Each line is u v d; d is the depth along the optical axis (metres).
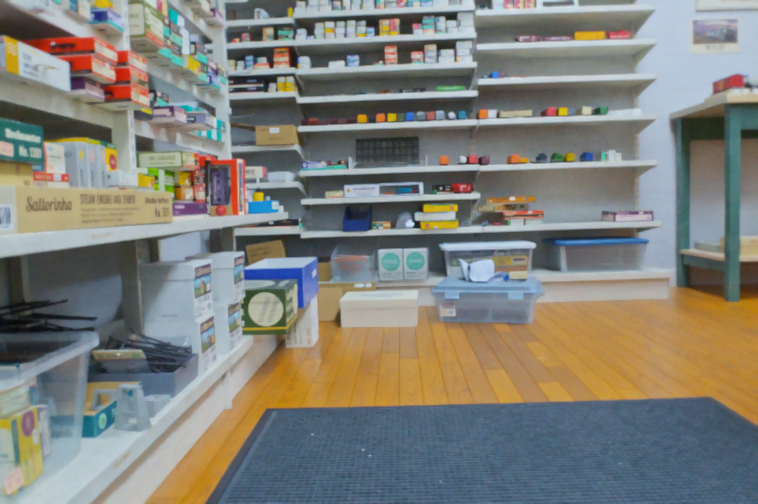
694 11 2.908
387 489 0.959
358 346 1.964
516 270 2.664
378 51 2.942
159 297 1.203
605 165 2.720
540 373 1.586
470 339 2.007
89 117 1.232
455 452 1.093
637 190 2.971
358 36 2.737
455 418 1.268
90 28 1.242
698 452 1.043
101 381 1.064
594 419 1.226
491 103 2.974
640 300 2.628
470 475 0.999
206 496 0.963
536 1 2.698
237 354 1.443
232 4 2.921
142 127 1.492
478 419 1.253
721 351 1.728
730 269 2.486
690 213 2.985
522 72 2.958
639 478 0.957
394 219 3.035
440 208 2.718
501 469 1.013
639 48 2.800
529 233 3.018
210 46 2.738
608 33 2.728
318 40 2.720
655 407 1.282
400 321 2.255
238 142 3.031
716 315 2.241
